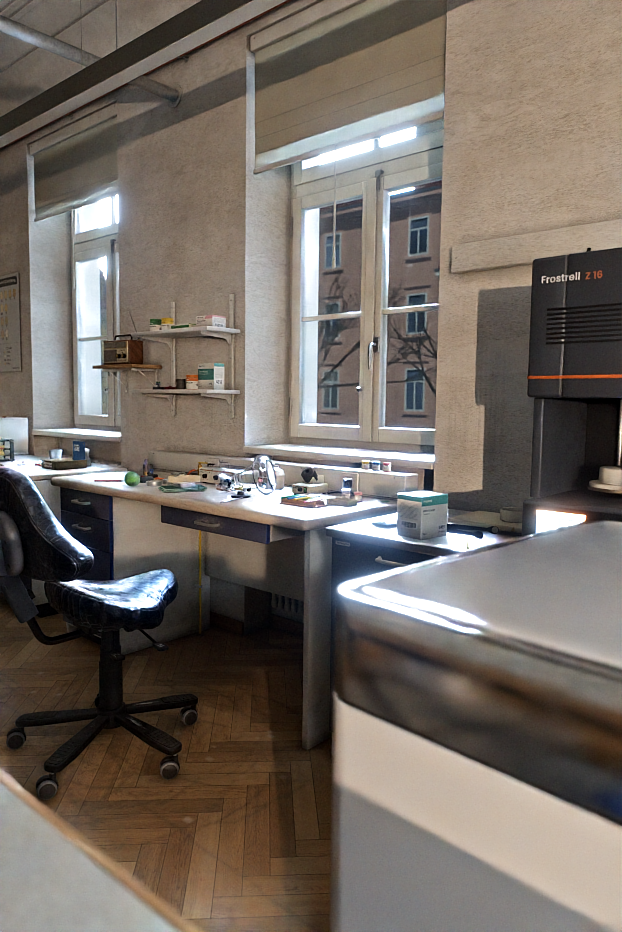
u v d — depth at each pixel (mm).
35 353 4895
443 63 2653
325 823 1984
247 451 3437
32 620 2172
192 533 3512
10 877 512
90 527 3253
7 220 4997
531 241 2375
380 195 3192
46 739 2451
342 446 3462
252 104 3353
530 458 2479
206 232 3567
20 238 4885
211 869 1785
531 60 2391
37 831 567
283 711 2693
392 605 731
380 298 3227
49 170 4633
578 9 2277
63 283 5017
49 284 4938
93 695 2818
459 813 668
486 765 656
